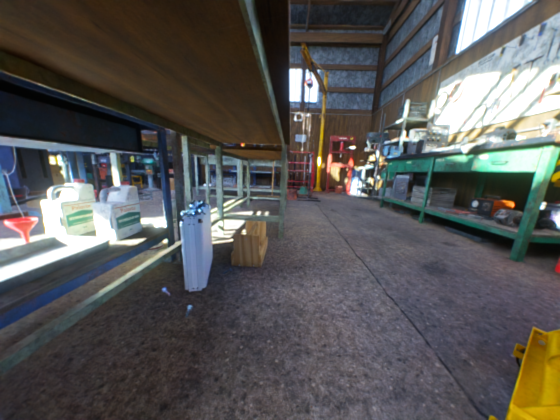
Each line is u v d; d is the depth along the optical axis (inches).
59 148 38.64
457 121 115.76
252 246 49.11
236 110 30.42
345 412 20.39
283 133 47.38
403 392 22.50
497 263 58.22
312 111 244.67
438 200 105.96
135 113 30.57
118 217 39.99
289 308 35.55
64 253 33.79
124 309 33.69
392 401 21.55
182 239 35.79
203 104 28.18
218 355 26.07
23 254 32.65
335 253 60.80
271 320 32.53
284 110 29.46
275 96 24.07
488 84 98.29
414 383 23.52
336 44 233.31
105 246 35.63
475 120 104.38
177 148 46.20
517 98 85.25
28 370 23.26
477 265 56.33
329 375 24.06
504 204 80.12
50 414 19.28
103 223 39.27
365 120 244.40
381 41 224.90
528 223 57.24
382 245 69.35
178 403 20.60
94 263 31.05
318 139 251.48
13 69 17.11
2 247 35.30
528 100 81.22
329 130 248.62
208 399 21.06
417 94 155.99
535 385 19.53
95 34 13.87
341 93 245.70
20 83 21.64
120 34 13.77
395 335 30.48
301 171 241.79
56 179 212.83
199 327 30.52
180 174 47.92
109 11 11.74
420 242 74.12
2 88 28.49
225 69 18.03
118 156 59.76
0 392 20.94
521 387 19.29
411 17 182.54
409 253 63.12
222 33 13.25
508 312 36.82
